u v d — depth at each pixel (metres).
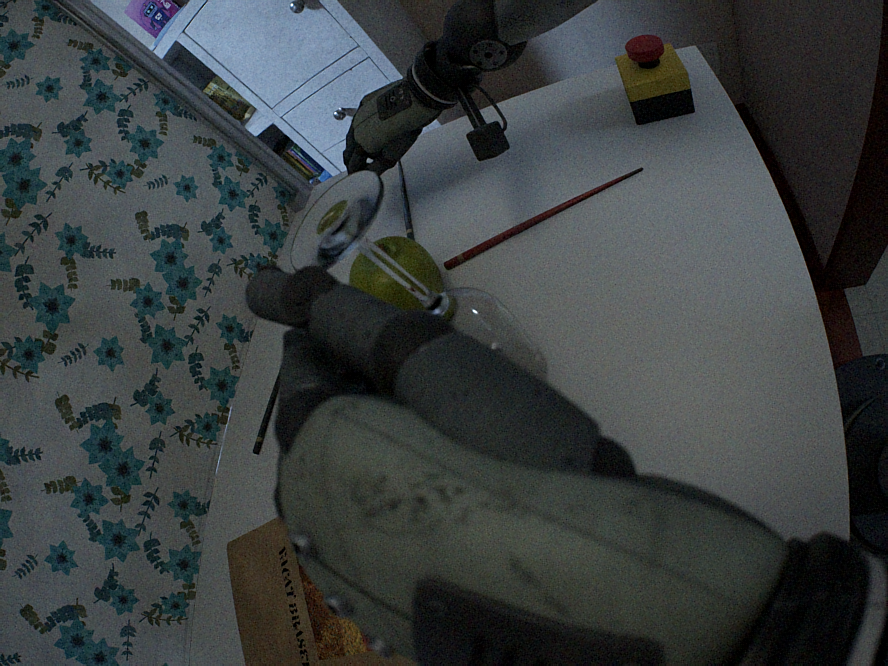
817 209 0.666
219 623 0.397
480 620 0.050
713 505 0.051
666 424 0.252
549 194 0.401
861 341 0.619
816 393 0.196
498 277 0.392
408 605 0.058
